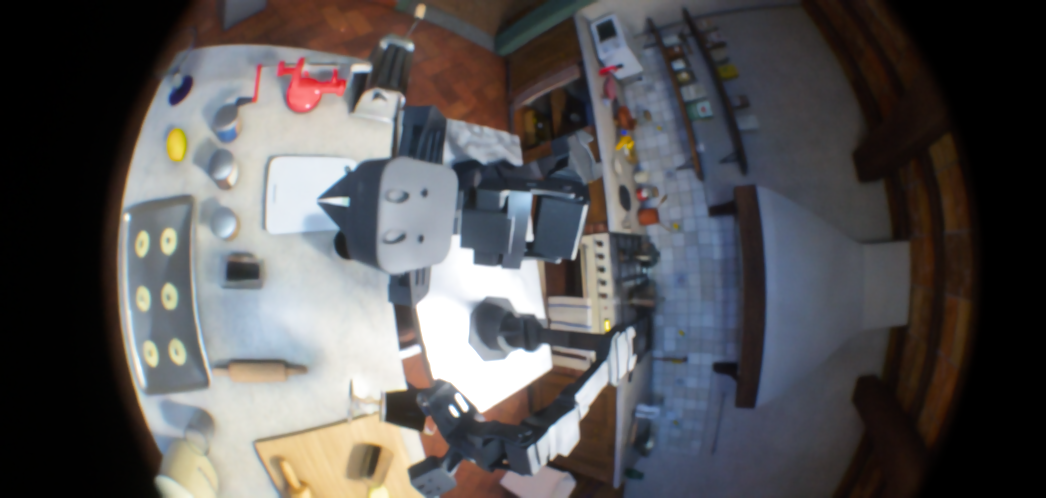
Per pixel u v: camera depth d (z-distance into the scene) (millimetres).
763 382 1081
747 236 1139
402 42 467
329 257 484
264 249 362
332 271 488
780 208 1038
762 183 1435
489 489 1762
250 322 326
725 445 1597
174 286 167
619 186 1694
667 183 1901
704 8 1301
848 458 765
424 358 678
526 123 2201
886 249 669
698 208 1764
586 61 1587
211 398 206
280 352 373
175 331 157
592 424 1752
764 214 1078
